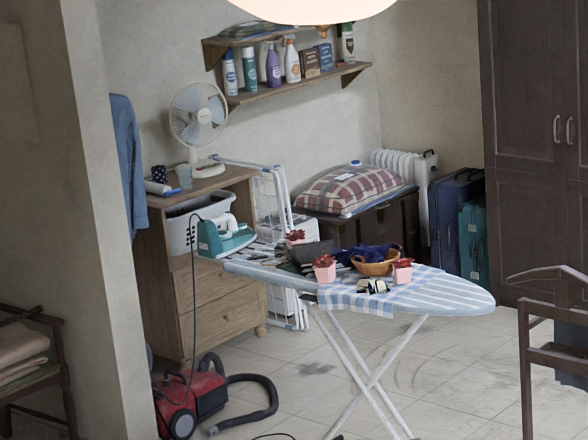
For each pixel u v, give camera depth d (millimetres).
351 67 7061
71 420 5282
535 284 6545
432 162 7368
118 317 5076
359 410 5694
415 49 7359
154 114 6219
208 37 6435
